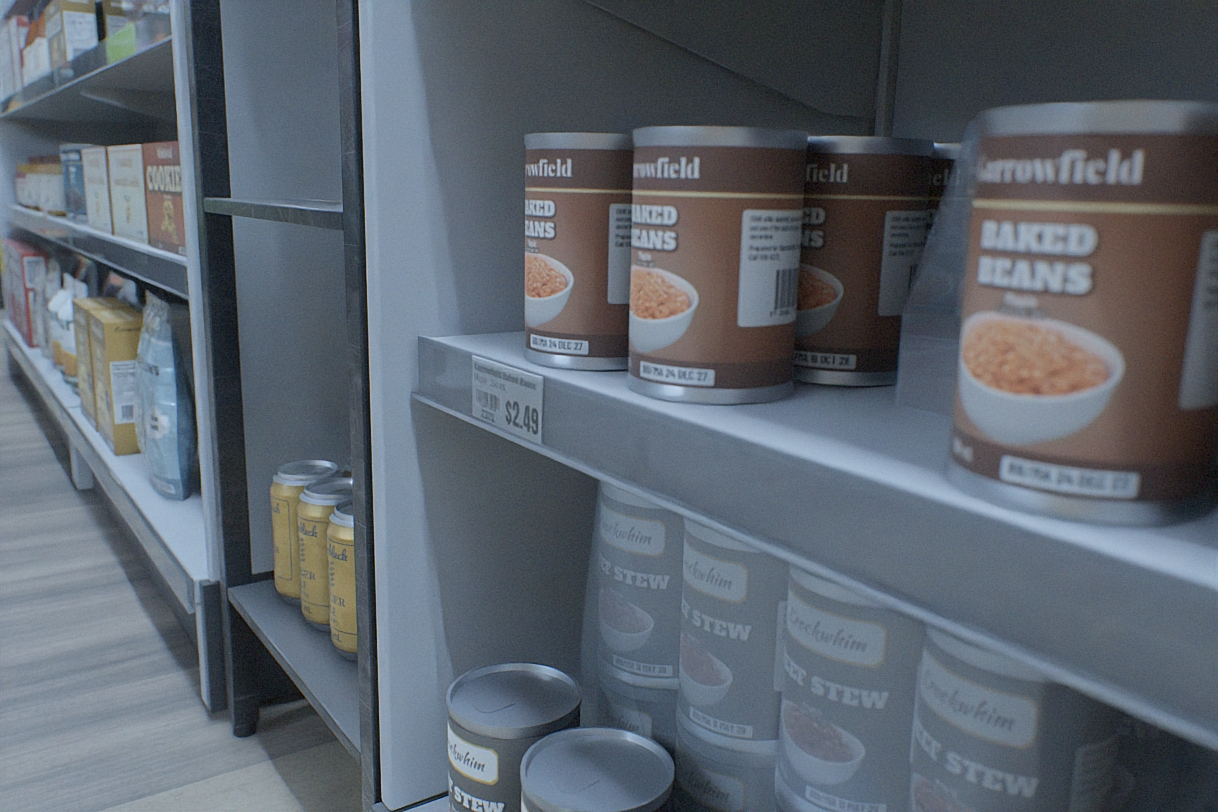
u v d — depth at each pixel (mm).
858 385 467
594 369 491
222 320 908
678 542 544
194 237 922
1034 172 274
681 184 407
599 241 478
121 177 1379
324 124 970
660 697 561
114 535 1544
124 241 1360
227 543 948
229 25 906
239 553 956
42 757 955
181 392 1218
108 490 1373
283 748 978
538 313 499
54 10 1724
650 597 551
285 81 943
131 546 1464
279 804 891
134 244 1306
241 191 938
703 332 416
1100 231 266
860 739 431
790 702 455
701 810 518
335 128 977
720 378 419
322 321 1005
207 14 855
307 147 965
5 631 1214
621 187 475
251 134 934
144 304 1576
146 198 1279
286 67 941
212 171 880
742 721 498
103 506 1677
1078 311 272
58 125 2665
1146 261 264
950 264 504
